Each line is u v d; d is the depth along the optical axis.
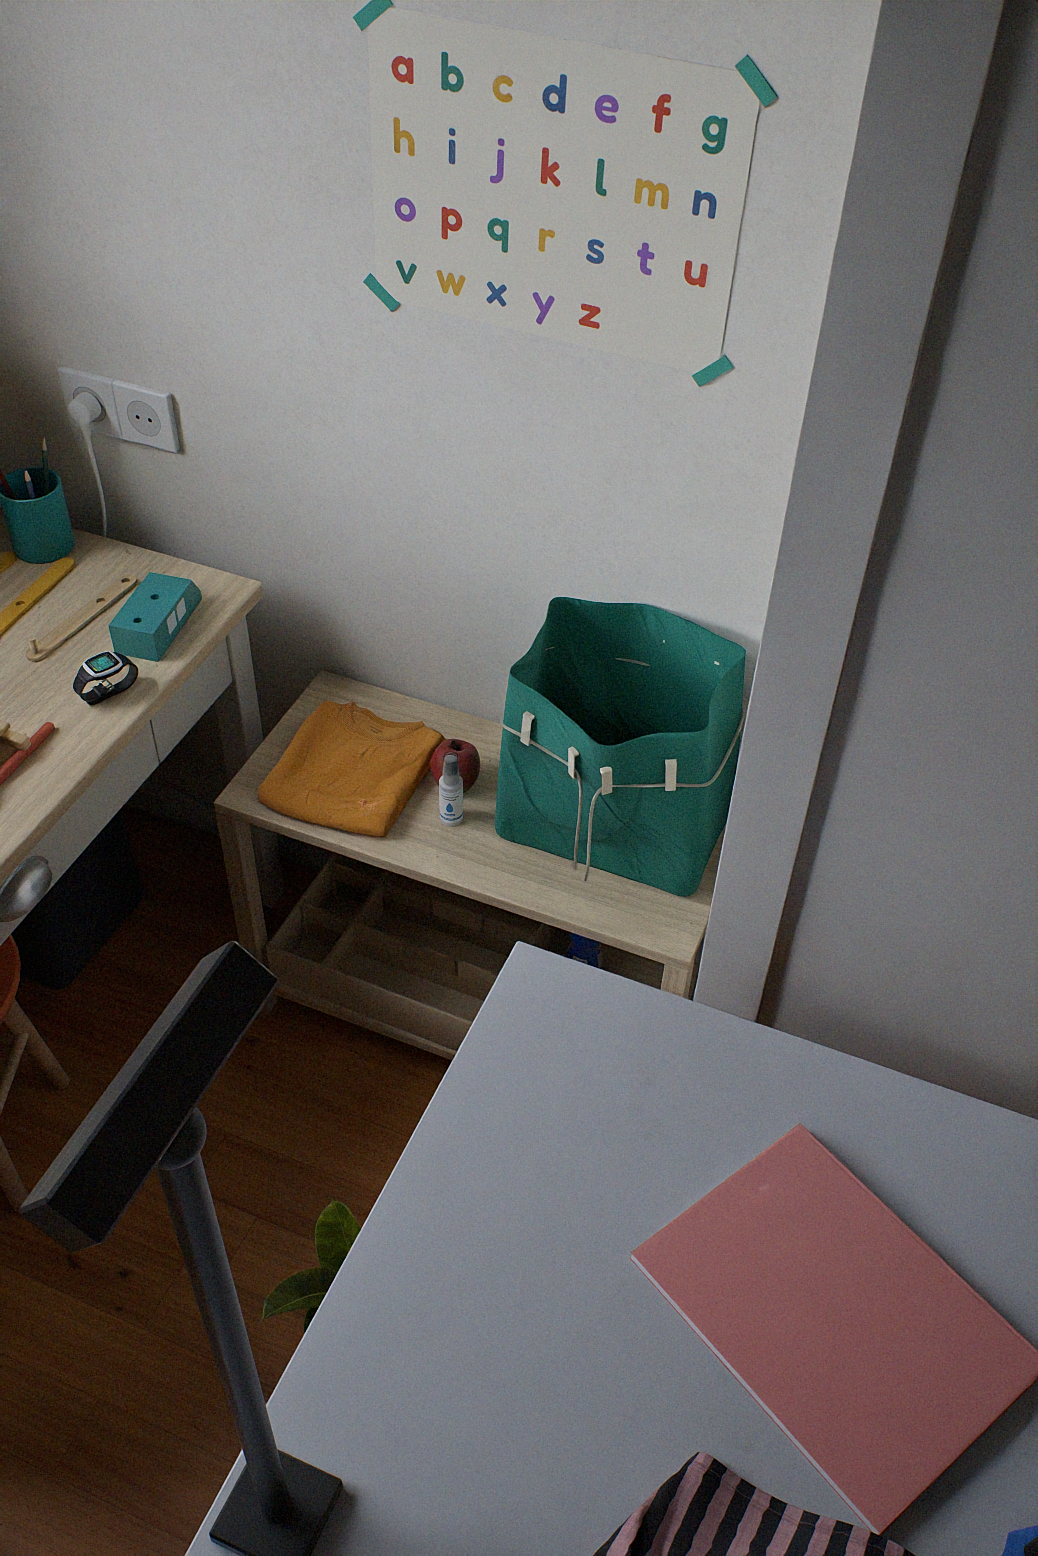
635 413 1.544
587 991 1.144
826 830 1.092
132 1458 1.670
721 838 1.795
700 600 1.676
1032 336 0.785
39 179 1.652
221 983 0.544
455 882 1.732
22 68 1.562
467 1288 0.963
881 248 0.778
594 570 1.709
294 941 2.104
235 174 1.544
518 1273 0.971
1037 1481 0.882
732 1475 0.877
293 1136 1.983
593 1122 1.058
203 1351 1.763
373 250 1.539
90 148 1.596
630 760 1.547
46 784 1.597
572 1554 0.846
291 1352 1.765
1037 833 1.013
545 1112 1.063
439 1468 0.879
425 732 1.896
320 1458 0.882
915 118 0.728
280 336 1.664
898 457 0.864
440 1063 2.075
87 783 1.621
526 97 1.360
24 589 1.852
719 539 1.608
